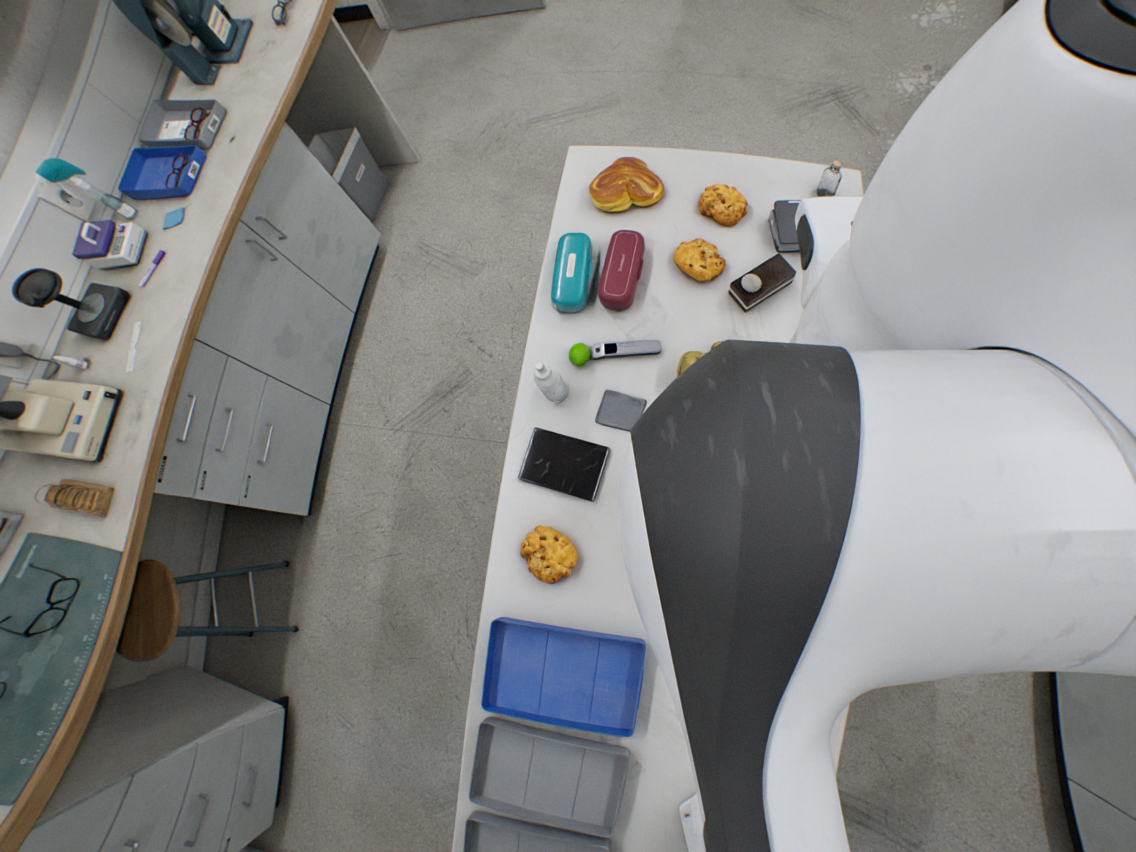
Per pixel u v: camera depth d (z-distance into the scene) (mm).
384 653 1787
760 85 2078
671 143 2061
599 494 888
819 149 1959
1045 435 90
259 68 1342
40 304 1050
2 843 926
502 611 871
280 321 1547
